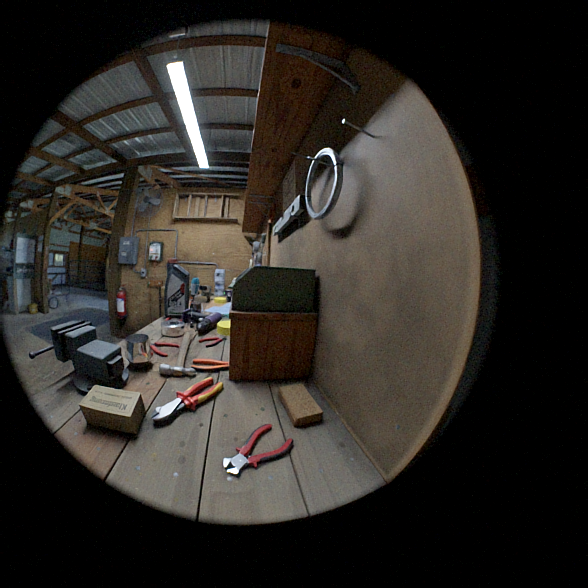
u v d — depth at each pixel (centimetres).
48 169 150.5
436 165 9.8
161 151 215.1
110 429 16.1
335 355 31.6
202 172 338.7
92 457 9.0
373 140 19.5
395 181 17.2
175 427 21.9
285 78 26.6
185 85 61.4
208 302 153.3
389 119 14.3
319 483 11.1
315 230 47.0
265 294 43.5
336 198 29.8
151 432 19.1
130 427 17.2
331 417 25.4
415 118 9.9
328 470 13.1
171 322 72.1
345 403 24.1
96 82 52.7
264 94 33.2
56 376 84.1
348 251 30.9
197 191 224.9
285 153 62.5
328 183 37.9
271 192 103.0
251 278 43.3
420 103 7.8
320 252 43.7
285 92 31.6
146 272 220.8
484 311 10.4
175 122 138.6
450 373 7.7
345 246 32.0
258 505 8.6
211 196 223.0
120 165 210.7
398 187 16.8
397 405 13.2
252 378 41.2
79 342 26.0
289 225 73.9
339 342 31.1
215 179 399.7
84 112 81.4
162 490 8.8
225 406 30.2
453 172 7.8
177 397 28.9
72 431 11.2
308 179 42.4
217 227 227.3
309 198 43.7
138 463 12.0
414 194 14.3
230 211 228.3
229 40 47.5
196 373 42.2
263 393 35.5
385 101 13.4
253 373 41.2
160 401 28.1
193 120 94.3
